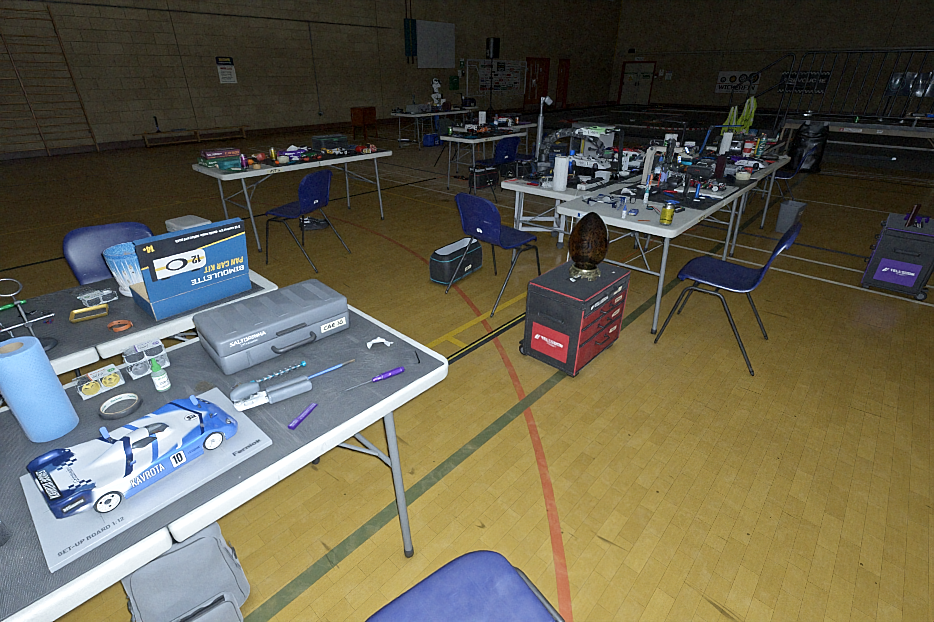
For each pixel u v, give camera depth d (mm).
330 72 13164
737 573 1491
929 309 3177
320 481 1834
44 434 1001
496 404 2263
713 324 2986
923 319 3046
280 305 1374
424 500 1752
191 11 10299
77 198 6050
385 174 7449
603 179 3327
